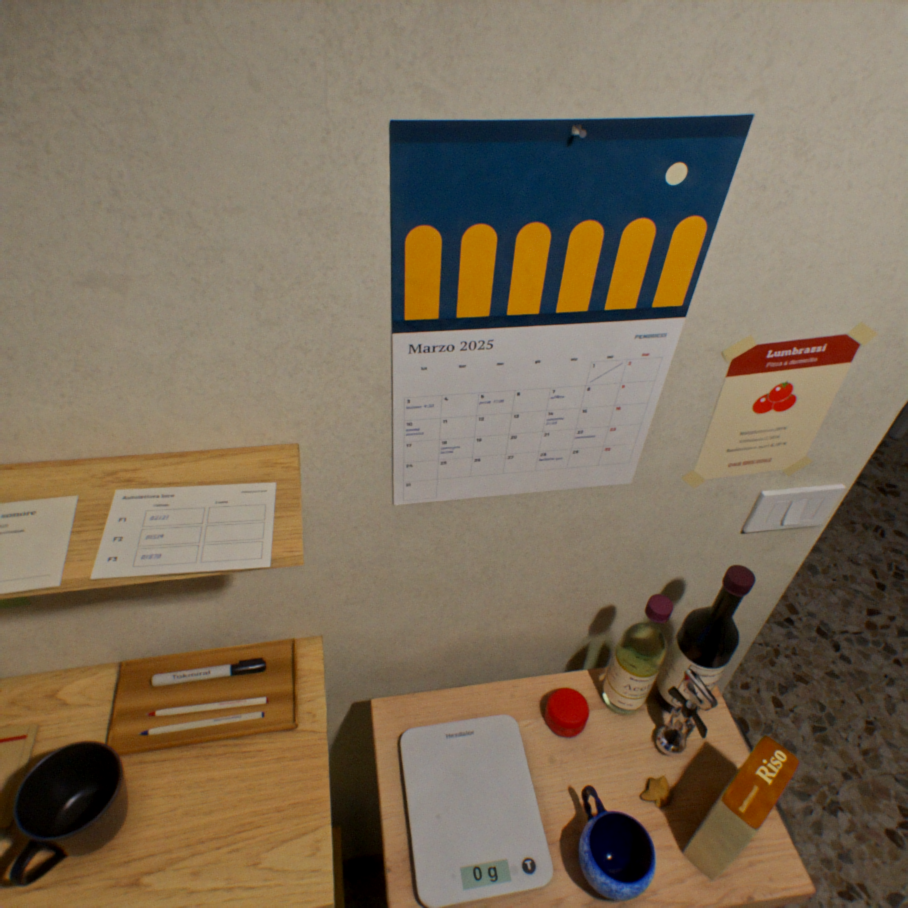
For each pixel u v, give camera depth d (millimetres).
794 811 1885
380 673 1145
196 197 588
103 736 925
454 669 1178
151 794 880
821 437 934
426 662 1147
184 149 563
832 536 2549
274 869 831
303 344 699
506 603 1072
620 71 580
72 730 929
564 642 1181
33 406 696
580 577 1059
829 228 717
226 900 809
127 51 516
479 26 541
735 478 962
